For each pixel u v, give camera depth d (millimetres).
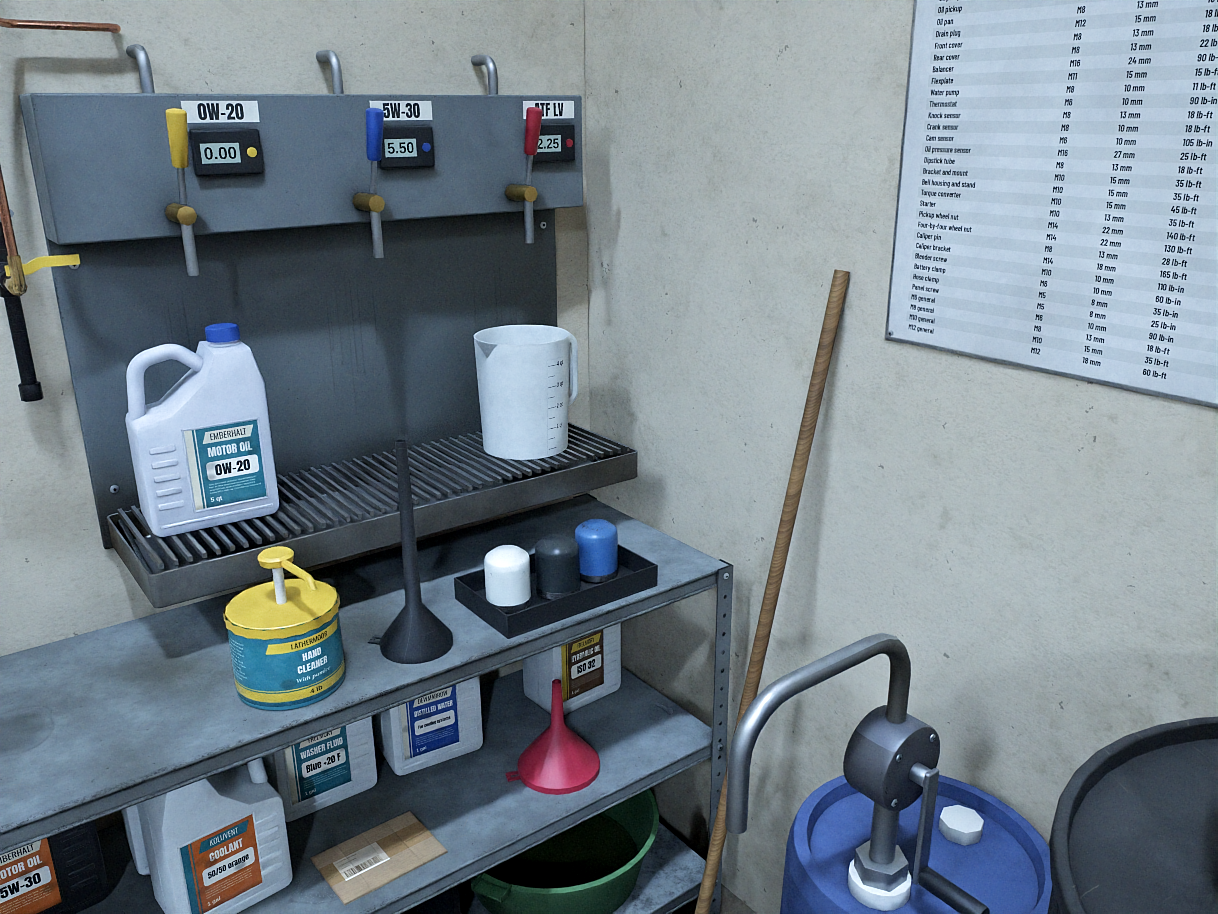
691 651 2047
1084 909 769
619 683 2037
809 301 1599
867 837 1396
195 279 1591
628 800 2088
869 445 1559
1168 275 1147
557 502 2178
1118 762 934
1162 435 1193
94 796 1187
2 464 1506
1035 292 1282
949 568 1483
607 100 1907
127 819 1514
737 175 1671
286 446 1755
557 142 1800
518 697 2023
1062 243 1241
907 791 1220
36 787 1201
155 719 1335
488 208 1764
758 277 1679
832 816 1438
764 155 1613
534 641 1544
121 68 1466
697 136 1729
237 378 1478
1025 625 1398
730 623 1812
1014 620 1410
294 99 1517
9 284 1343
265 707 1349
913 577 1541
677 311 1866
